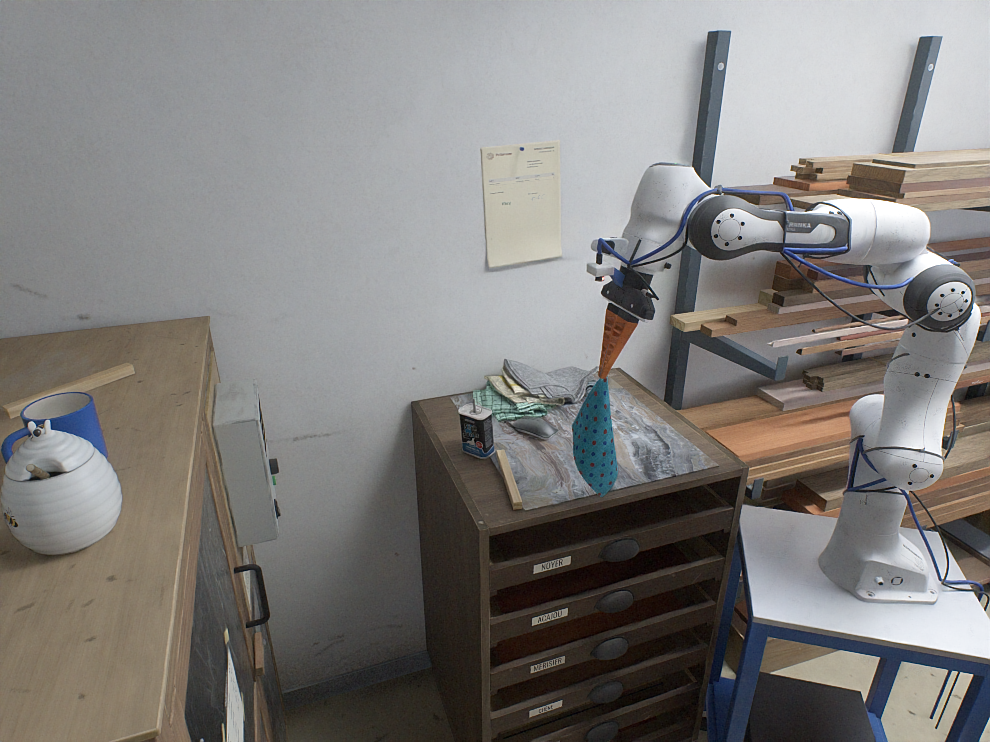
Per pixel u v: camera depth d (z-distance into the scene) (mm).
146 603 650
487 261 1650
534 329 1778
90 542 723
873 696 1716
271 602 1825
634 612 1618
